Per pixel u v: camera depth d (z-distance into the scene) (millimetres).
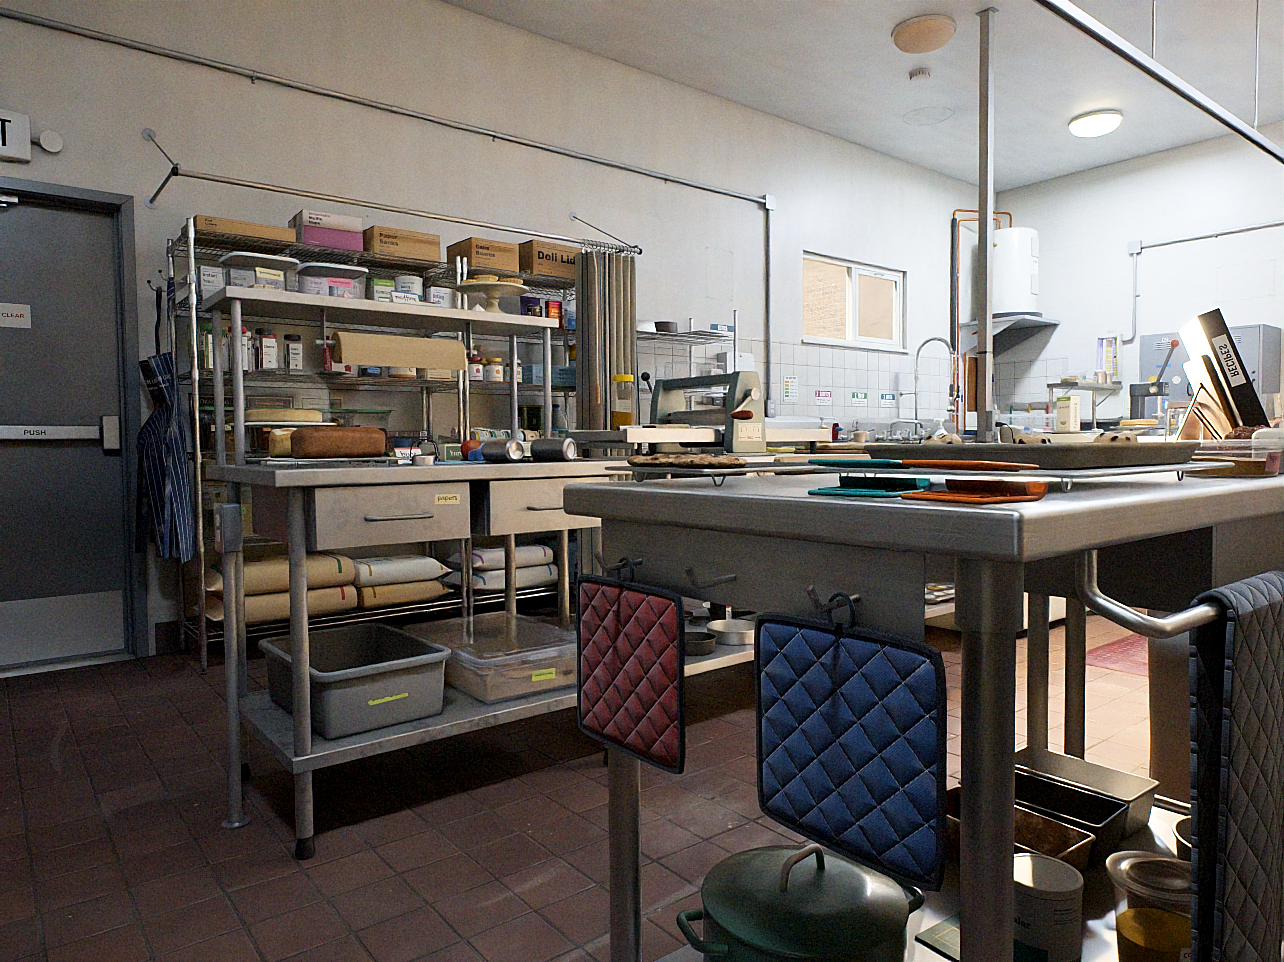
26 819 2156
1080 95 5980
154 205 3791
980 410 4880
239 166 4012
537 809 2184
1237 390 1767
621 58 5336
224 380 3995
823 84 5754
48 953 1579
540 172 5051
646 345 5595
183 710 3032
